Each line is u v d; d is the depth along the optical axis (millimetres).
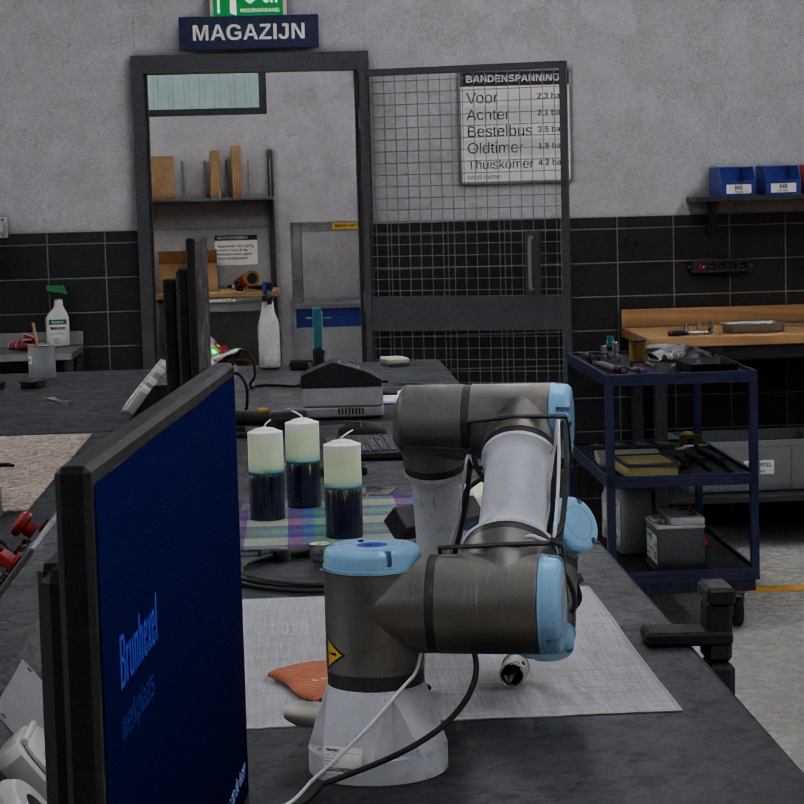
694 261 9061
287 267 14586
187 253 3857
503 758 1906
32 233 8924
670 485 6983
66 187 8914
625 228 9070
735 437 9031
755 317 9119
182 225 14513
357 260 14611
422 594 1824
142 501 1029
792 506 9238
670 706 2074
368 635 1832
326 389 4790
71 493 896
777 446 8645
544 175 8668
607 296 9095
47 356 6114
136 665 1000
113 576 943
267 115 14473
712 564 7181
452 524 2071
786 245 9120
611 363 7514
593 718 2040
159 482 1085
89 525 899
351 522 3113
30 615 2100
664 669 2238
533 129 8996
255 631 2483
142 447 1034
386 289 9033
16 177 8897
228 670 1358
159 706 1068
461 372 9089
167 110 14561
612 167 9048
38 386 5829
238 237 14522
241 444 4367
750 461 6993
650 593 7036
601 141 9034
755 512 7010
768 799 1760
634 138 9041
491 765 1884
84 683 904
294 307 14008
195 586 1211
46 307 8951
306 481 3423
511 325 8758
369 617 1830
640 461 7097
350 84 14487
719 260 9068
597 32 8986
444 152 8997
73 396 5545
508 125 8689
